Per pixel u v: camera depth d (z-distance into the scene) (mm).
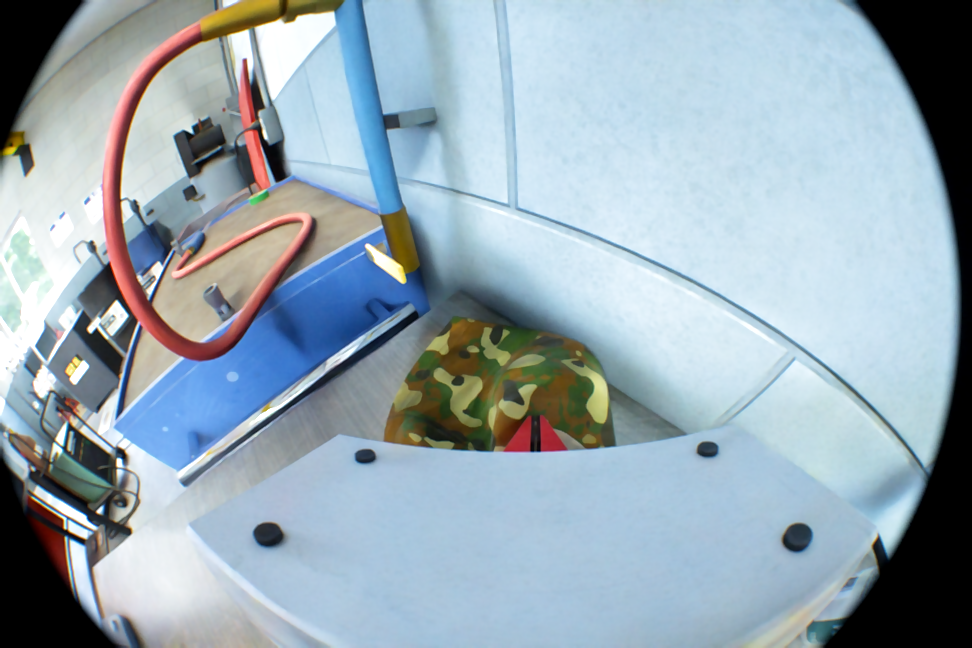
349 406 217
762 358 95
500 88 135
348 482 54
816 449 65
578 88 105
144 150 1111
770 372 92
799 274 65
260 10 68
